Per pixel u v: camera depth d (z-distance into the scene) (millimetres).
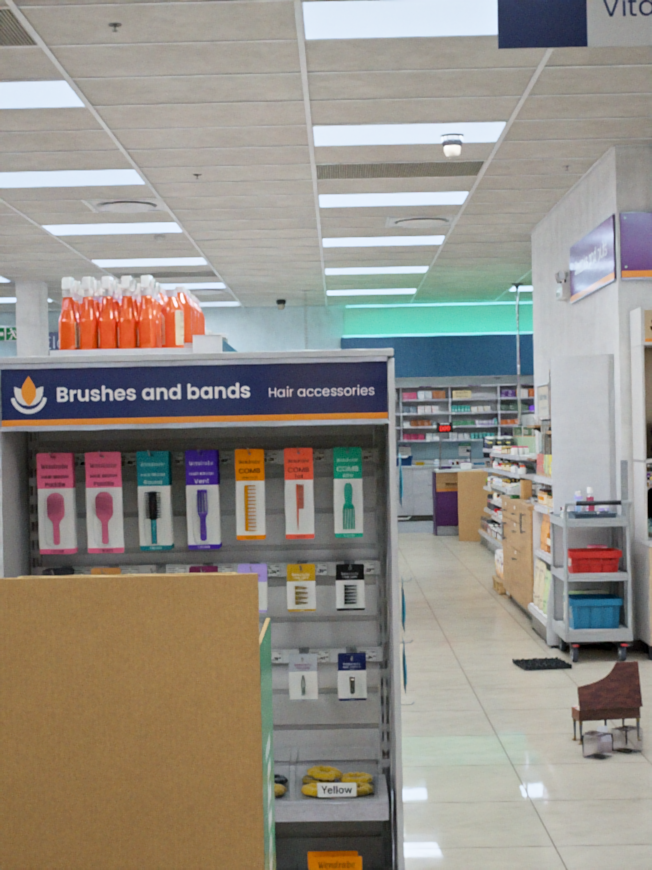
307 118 8074
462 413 22984
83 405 3557
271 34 6385
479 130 8503
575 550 8965
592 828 5084
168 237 12853
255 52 6686
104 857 1886
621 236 9053
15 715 1887
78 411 3557
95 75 7041
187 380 3554
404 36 6441
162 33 6332
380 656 3830
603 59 6947
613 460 9265
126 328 3998
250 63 6881
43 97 7449
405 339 19382
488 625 10424
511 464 15218
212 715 1884
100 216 11545
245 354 3545
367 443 3848
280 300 18862
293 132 8484
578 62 6996
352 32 6362
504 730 6775
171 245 13394
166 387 3554
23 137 8459
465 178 10152
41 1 5826
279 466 3851
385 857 3852
